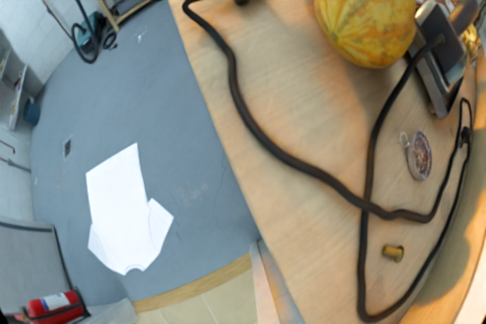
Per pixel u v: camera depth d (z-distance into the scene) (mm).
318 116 135
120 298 732
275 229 112
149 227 884
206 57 149
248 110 136
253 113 135
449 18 80
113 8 1161
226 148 128
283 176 122
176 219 913
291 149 128
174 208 930
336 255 105
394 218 100
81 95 1146
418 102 141
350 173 122
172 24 1306
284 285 354
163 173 984
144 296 760
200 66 147
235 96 131
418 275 85
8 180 494
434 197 109
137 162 993
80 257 775
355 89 142
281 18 163
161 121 1073
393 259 99
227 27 159
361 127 132
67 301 347
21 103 887
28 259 331
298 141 129
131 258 823
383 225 109
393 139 129
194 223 910
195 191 959
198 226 906
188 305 767
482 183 61
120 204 915
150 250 849
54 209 850
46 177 921
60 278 587
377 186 118
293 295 99
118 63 1216
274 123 133
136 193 940
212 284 813
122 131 1054
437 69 119
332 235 110
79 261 763
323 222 113
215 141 1038
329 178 113
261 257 615
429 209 107
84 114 1094
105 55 1253
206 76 144
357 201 105
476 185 74
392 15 78
